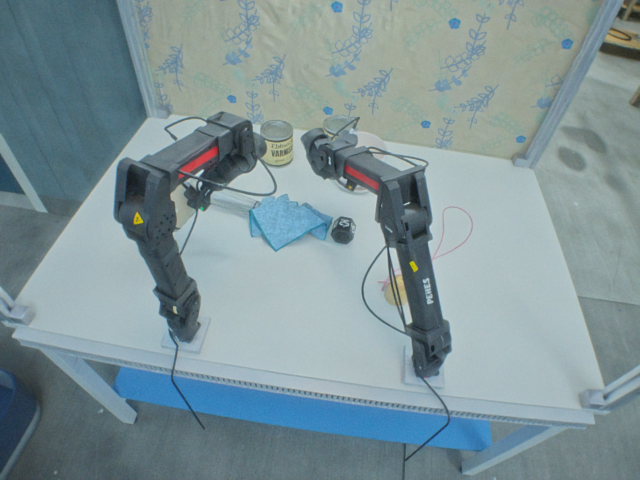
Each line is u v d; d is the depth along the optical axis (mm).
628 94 4057
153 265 698
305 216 1115
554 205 2694
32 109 1727
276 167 1325
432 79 1274
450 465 1569
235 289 1006
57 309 926
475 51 1185
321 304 997
